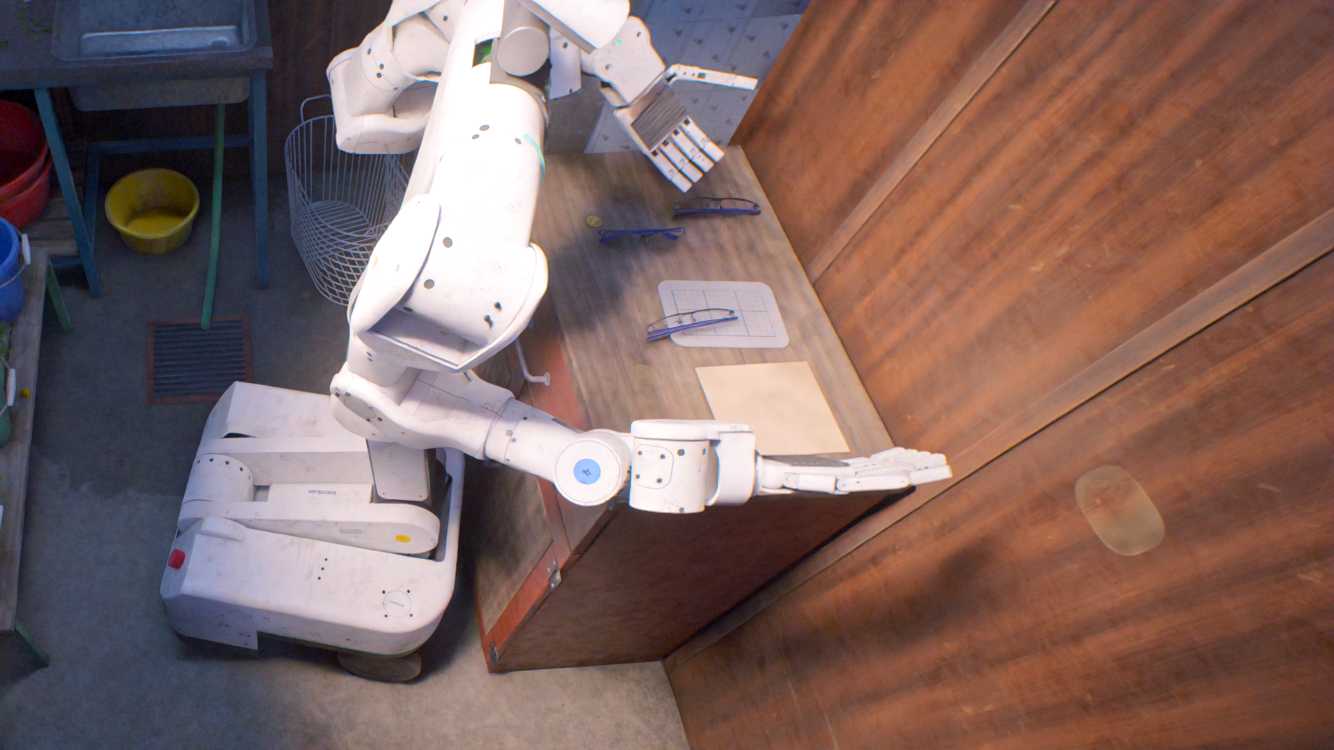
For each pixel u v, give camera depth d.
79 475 2.129
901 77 1.126
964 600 1.073
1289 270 0.738
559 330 1.262
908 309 1.132
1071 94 0.911
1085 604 0.924
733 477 0.855
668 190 1.393
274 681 1.862
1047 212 0.940
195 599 1.594
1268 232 0.755
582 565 1.322
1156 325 0.836
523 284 0.730
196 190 2.463
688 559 1.329
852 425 1.159
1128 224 0.861
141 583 1.981
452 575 1.581
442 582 1.568
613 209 1.372
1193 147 0.806
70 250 2.262
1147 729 0.873
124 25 2.027
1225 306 0.782
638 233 1.299
